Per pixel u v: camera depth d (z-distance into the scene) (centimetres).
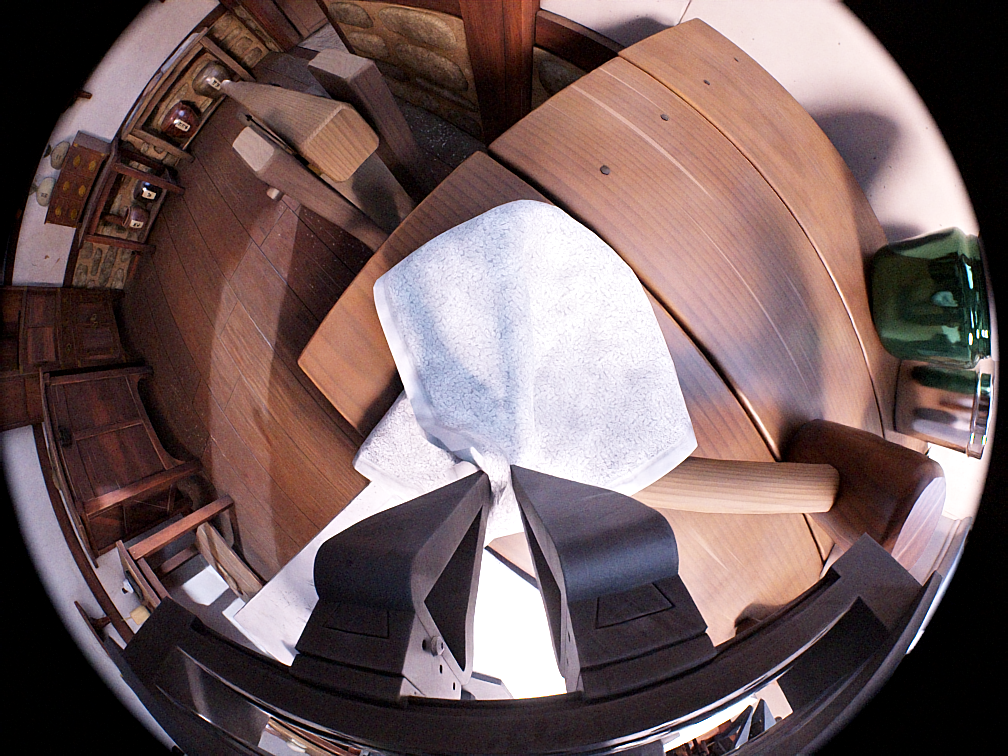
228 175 98.5
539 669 21.4
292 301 99.8
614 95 14.3
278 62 91.8
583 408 13.5
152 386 112.0
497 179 15.3
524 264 14.3
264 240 99.1
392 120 21.3
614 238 15.2
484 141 89.5
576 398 13.8
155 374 110.9
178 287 105.0
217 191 99.5
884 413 13.7
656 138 14.4
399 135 23.7
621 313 13.7
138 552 45.3
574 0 22.4
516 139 15.1
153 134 63.0
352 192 45.7
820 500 8.5
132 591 38.1
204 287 103.2
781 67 12.0
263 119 20.4
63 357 44.7
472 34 39.1
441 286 12.1
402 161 27.7
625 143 14.6
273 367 102.3
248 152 15.1
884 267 10.3
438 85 69.0
